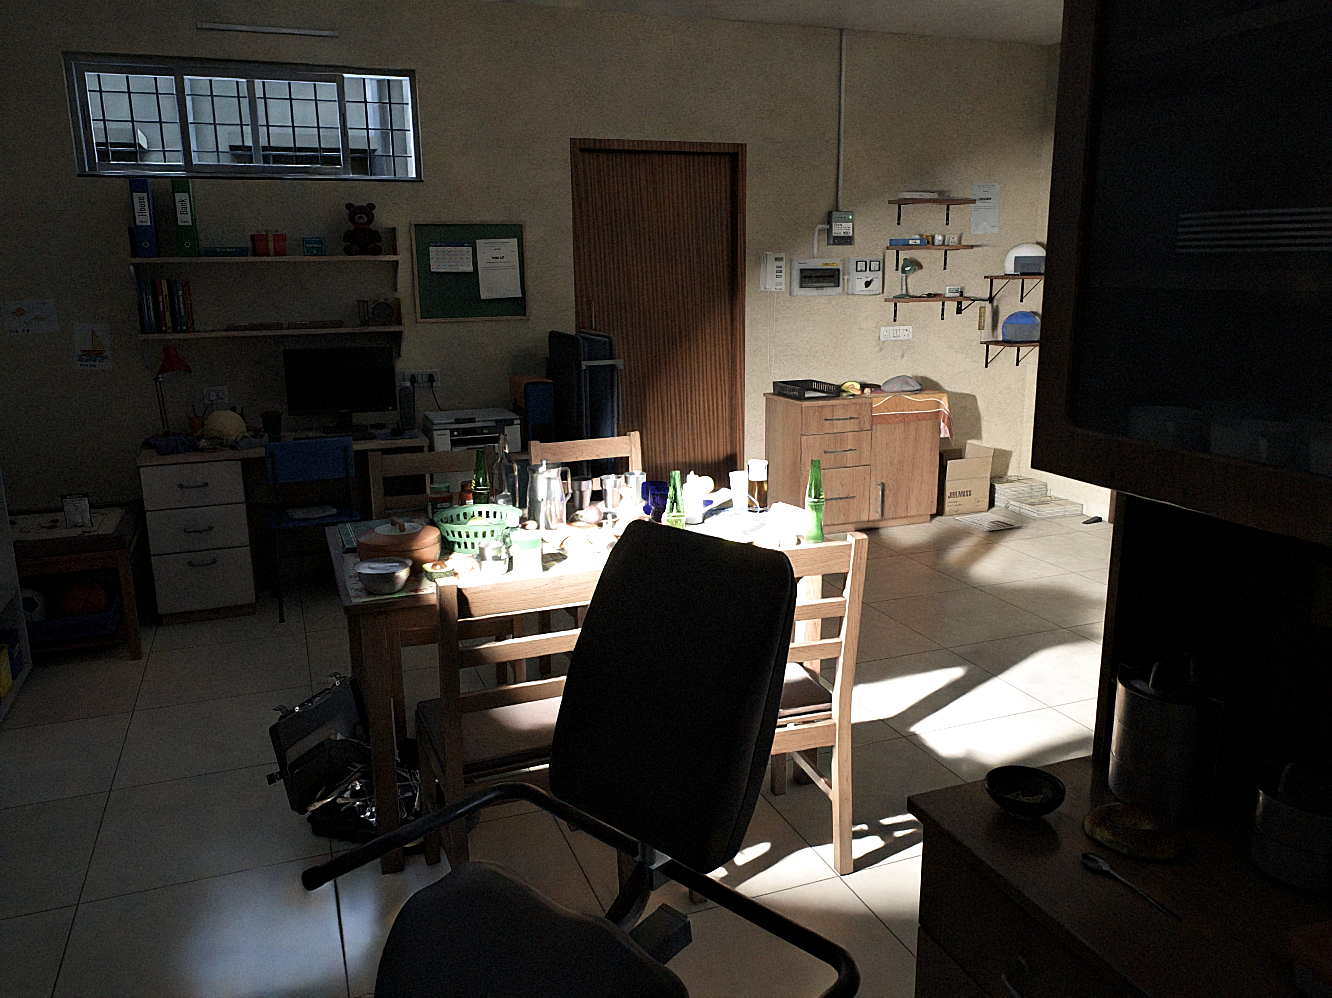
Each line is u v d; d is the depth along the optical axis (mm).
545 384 5006
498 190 5156
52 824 2892
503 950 1419
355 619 3139
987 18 5427
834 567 2406
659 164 5503
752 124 5566
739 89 5499
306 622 4498
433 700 2622
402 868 2649
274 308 4895
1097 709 1388
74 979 2263
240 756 3280
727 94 5480
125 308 4670
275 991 2219
